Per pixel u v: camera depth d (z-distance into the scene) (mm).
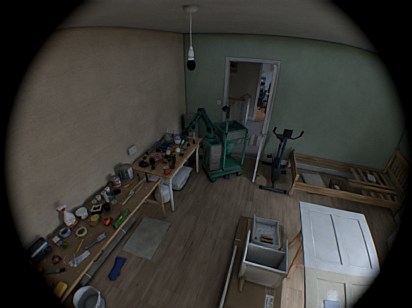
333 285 1240
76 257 1355
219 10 1098
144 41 2234
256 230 2200
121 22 1482
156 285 1876
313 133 3343
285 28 1769
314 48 2616
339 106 2936
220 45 3056
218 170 3351
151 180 2207
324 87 2869
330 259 1430
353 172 3204
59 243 1433
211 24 1854
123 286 1838
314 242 1581
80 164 1739
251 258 1829
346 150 3282
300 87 3004
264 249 1678
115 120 2090
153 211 2769
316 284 1258
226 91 3459
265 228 2221
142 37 2178
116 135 2156
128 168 2173
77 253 1386
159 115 2987
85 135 1733
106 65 1779
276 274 1496
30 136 1215
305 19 1123
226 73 3275
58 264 1278
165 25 1923
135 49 2121
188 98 3799
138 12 1101
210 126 2968
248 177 3521
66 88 1428
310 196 3093
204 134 4145
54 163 1464
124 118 2228
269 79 7401
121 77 2024
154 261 2111
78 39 1395
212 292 1836
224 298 1572
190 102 3833
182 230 2499
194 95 3720
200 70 3407
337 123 3094
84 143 1740
